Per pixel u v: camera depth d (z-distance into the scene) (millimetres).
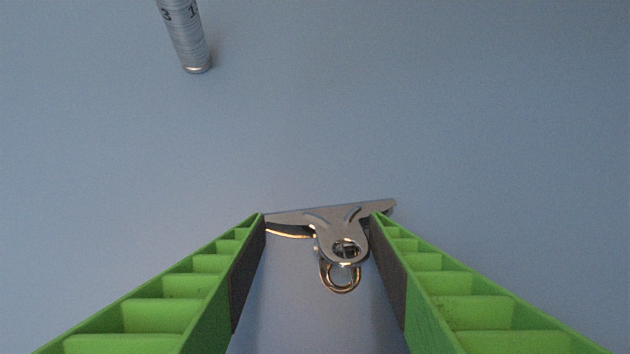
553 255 190
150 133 195
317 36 238
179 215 178
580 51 259
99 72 208
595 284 186
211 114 204
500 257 187
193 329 74
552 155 218
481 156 212
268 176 192
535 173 211
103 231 171
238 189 187
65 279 160
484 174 207
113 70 209
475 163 209
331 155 201
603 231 200
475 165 209
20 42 210
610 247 196
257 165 194
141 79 209
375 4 256
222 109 206
